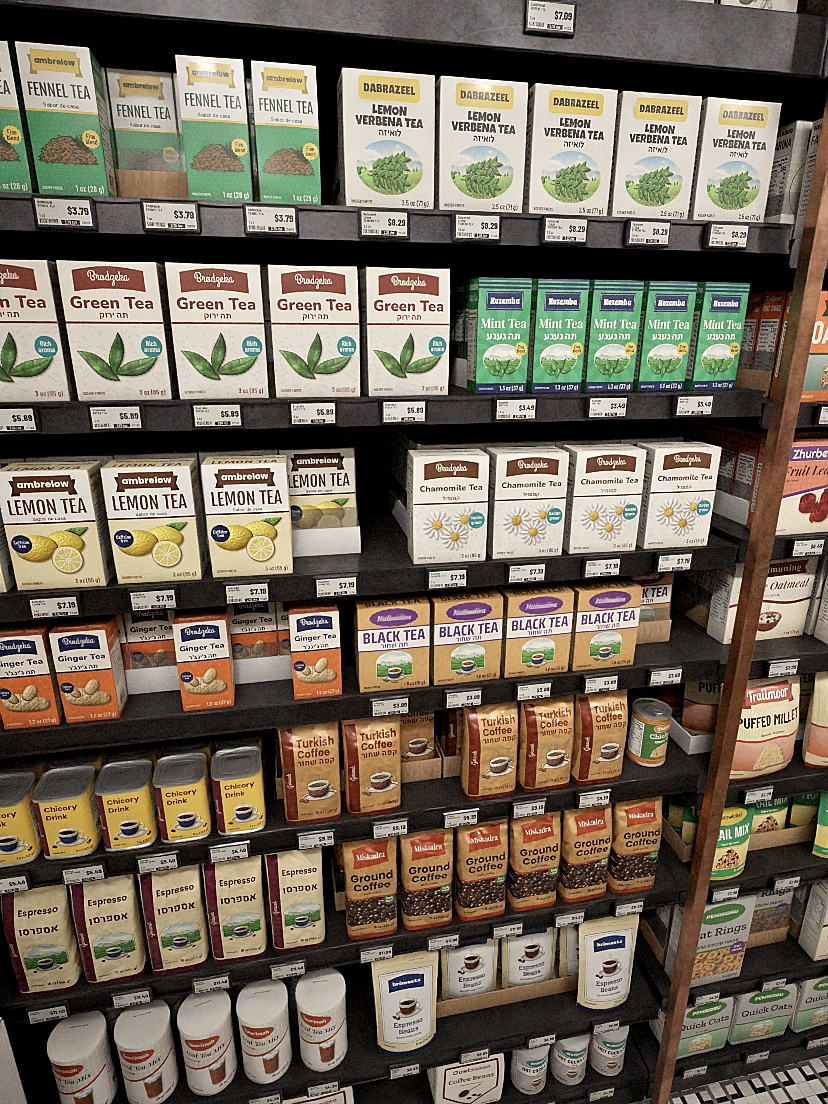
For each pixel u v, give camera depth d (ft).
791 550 3.772
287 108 2.640
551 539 3.500
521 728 3.979
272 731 4.641
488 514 3.511
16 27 2.695
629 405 3.320
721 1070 5.320
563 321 3.139
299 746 3.653
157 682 3.557
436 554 3.399
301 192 2.748
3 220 2.546
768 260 3.380
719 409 3.429
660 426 4.886
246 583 3.173
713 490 3.605
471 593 3.617
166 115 2.773
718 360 3.369
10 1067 3.319
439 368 3.099
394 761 3.765
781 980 5.051
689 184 3.057
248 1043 4.275
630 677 3.871
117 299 2.734
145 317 2.774
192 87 2.555
